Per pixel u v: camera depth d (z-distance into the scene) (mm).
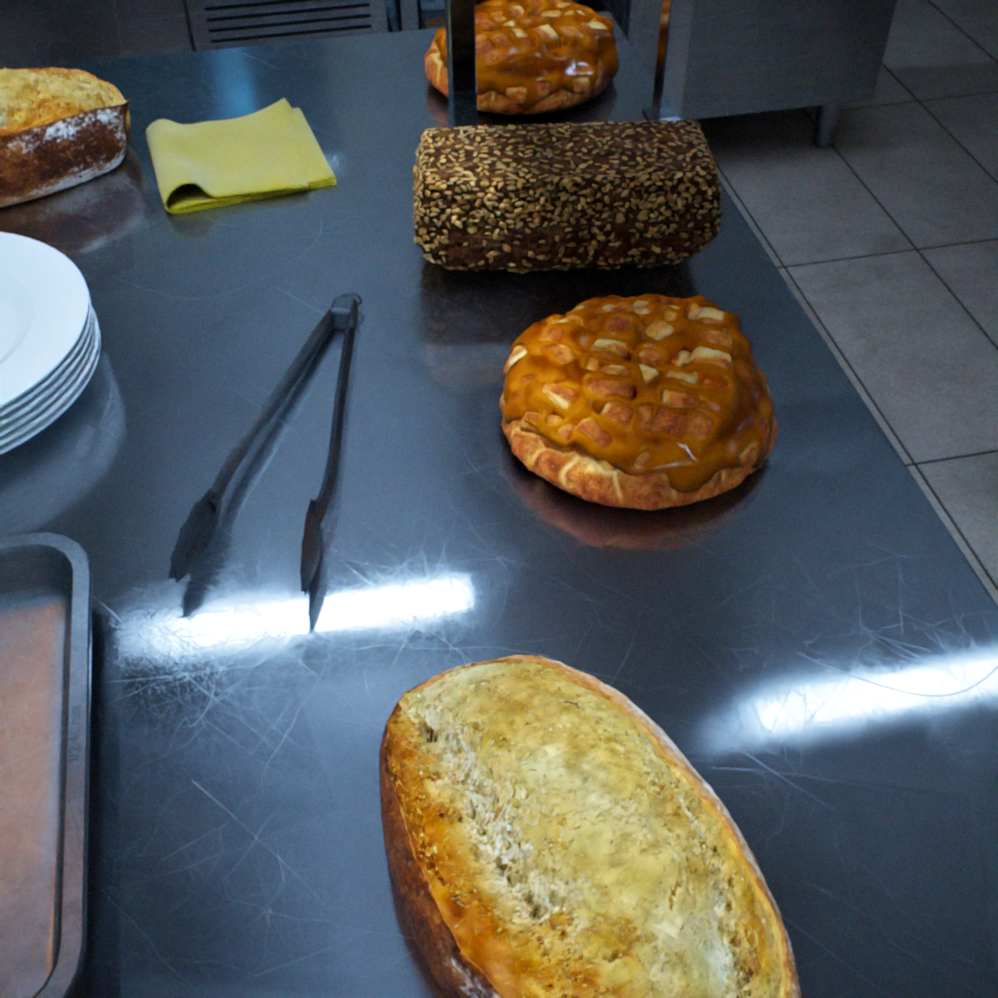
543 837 549
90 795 657
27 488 828
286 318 963
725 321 849
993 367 2279
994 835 635
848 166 2812
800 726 685
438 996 578
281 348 936
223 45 2592
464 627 738
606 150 951
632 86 1240
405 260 1020
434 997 578
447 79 1196
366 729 686
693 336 831
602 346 832
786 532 792
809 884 617
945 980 581
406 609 748
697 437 780
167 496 821
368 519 804
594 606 749
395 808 579
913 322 2381
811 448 849
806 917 604
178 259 1024
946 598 751
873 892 613
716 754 672
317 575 769
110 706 699
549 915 539
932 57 3202
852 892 613
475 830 578
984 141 2884
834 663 716
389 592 758
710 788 594
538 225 934
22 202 1091
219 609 750
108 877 623
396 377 909
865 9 2554
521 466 839
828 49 2605
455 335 945
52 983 544
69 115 1070
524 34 1180
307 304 976
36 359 837
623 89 1235
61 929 562
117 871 625
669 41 1121
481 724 601
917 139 2894
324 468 839
